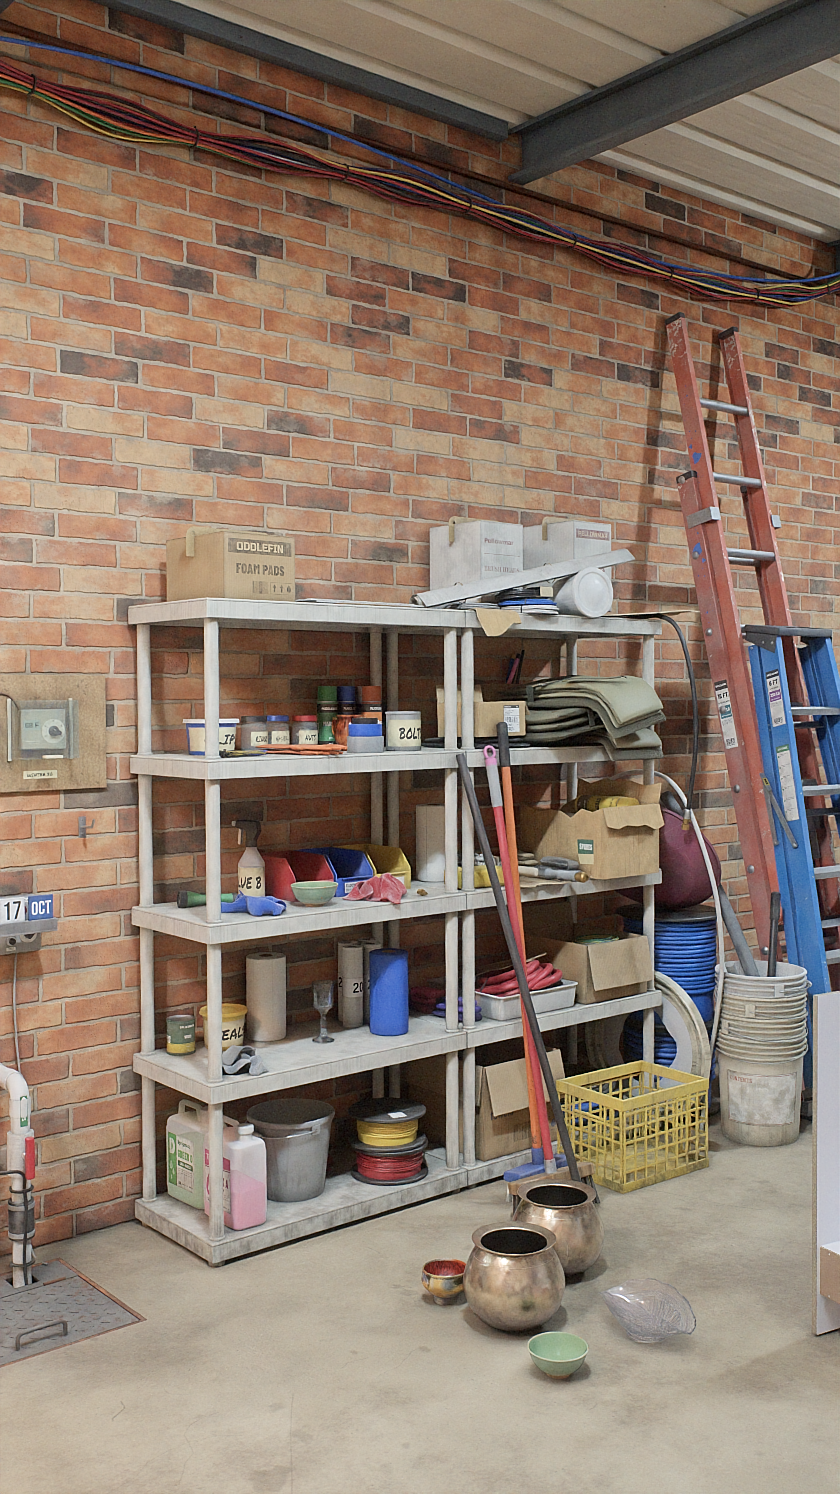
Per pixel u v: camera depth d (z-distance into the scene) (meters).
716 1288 3.574
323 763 3.900
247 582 3.806
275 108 4.258
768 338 5.899
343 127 4.452
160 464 4.055
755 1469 2.737
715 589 5.282
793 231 5.997
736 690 5.237
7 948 3.727
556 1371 3.072
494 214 4.762
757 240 5.837
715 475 5.348
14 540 3.774
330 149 4.421
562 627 4.500
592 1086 4.750
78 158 3.872
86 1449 2.821
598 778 5.278
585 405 5.192
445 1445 2.830
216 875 3.698
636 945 4.761
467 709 4.266
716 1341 3.280
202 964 4.179
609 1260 3.755
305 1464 2.762
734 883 5.824
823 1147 3.296
